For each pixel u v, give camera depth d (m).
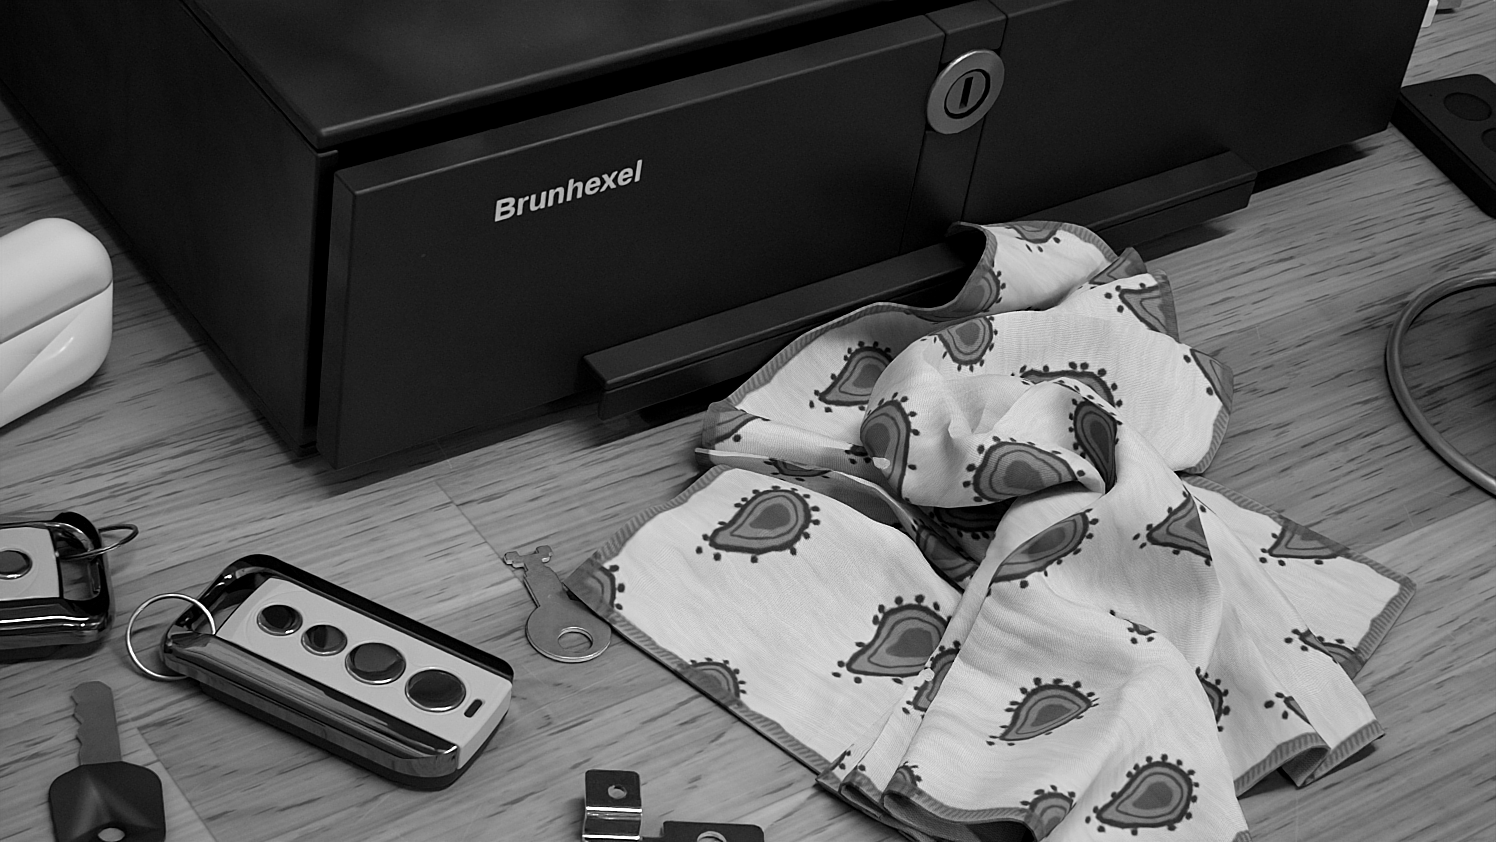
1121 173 0.837
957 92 0.770
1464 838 0.698
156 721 0.666
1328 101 0.876
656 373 0.750
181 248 0.754
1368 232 0.881
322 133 0.672
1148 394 0.784
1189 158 0.852
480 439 0.753
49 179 0.808
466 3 0.719
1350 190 0.896
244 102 0.698
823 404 0.779
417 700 0.664
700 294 0.761
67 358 0.729
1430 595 0.761
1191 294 0.844
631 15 0.725
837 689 0.702
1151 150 0.839
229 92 0.703
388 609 0.686
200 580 0.701
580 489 0.745
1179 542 0.708
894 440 0.728
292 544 0.715
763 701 0.696
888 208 0.785
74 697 0.666
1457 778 0.712
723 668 0.702
